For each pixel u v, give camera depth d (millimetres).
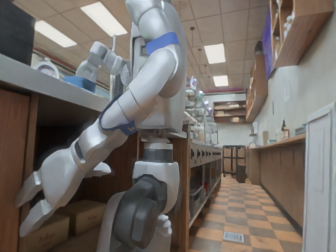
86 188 1026
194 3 4019
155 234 611
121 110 350
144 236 395
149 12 394
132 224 393
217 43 5476
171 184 498
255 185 5816
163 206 477
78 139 377
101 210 886
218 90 9517
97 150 358
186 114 4687
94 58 721
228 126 9178
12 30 392
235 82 8435
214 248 1891
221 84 8740
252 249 1885
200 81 8521
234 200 3880
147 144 533
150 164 495
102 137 357
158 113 491
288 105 2817
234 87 9083
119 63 737
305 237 1279
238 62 6561
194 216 2168
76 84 602
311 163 1260
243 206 3451
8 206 399
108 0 4023
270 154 4232
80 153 395
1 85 401
